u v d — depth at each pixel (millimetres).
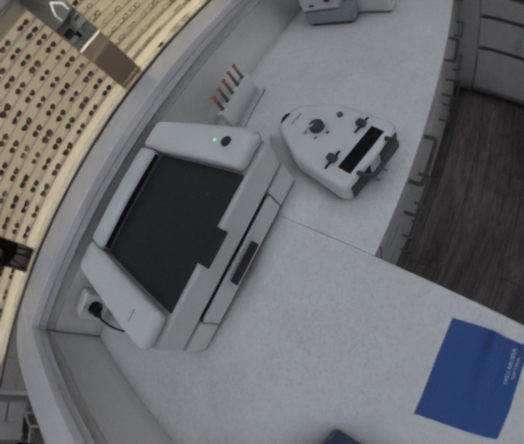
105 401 433
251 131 376
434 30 451
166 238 425
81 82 2069
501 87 947
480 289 902
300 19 712
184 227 412
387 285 360
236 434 382
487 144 1051
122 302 386
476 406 230
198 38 526
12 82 1560
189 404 445
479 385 238
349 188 393
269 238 489
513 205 908
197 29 540
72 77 1978
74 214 487
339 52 571
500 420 203
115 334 613
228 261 427
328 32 622
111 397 455
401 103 443
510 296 813
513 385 213
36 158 2017
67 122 2136
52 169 2197
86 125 2178
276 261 466
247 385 408
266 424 367
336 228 431
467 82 1107
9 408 2102
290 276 443
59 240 491
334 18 599
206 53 578
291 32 703
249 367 419
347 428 310
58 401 337
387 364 320
